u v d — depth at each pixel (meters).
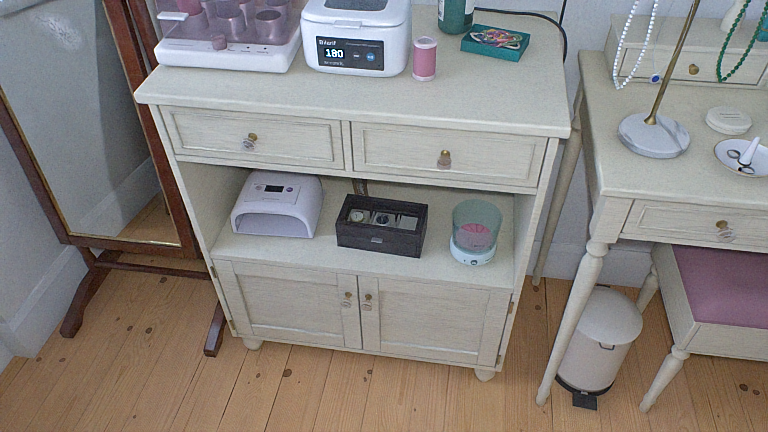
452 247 1.219
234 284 1.325
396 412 1.429
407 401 1.450
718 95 1.074
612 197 0.921
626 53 1.075
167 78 0.988
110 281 1.747
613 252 1.631
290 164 1.038
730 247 0.962
